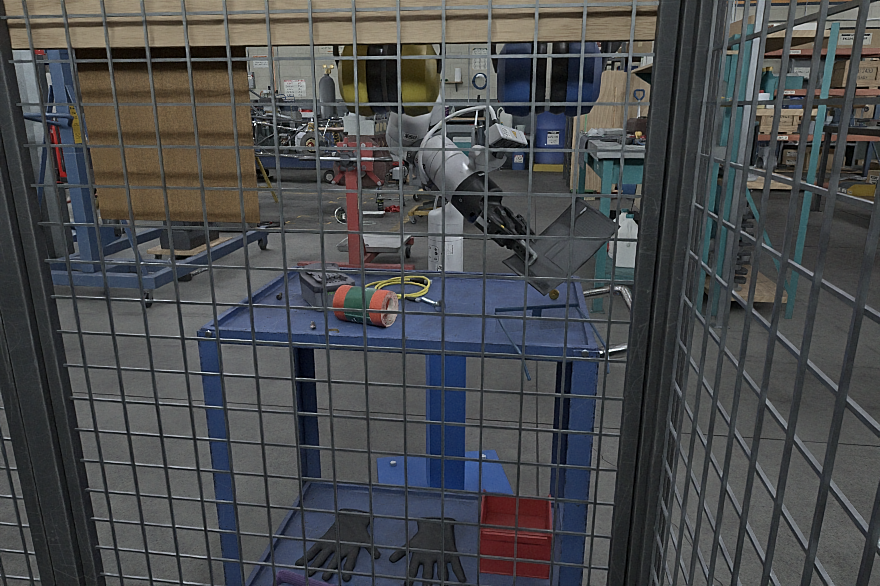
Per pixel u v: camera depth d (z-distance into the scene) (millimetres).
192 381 2636
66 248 835
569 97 759
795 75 8650
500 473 1952
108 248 4373
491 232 970
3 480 1938
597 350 933
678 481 1932
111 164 842
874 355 2908
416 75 772
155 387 875
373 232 772
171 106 807
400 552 1307
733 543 1658
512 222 1018
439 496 1510
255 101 6790
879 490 290
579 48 743
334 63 11826
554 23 689
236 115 799
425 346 966
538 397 2490
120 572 977
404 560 1304
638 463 791
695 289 622
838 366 2785
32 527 964
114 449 2113
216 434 1061
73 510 947
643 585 807
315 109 737
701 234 607
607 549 1636
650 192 703
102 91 815
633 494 817
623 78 7951
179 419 2316
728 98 3013
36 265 840
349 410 2385
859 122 6083
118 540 1670
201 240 4658
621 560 838
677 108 666
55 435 911
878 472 1979
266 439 2177
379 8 700
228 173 822
